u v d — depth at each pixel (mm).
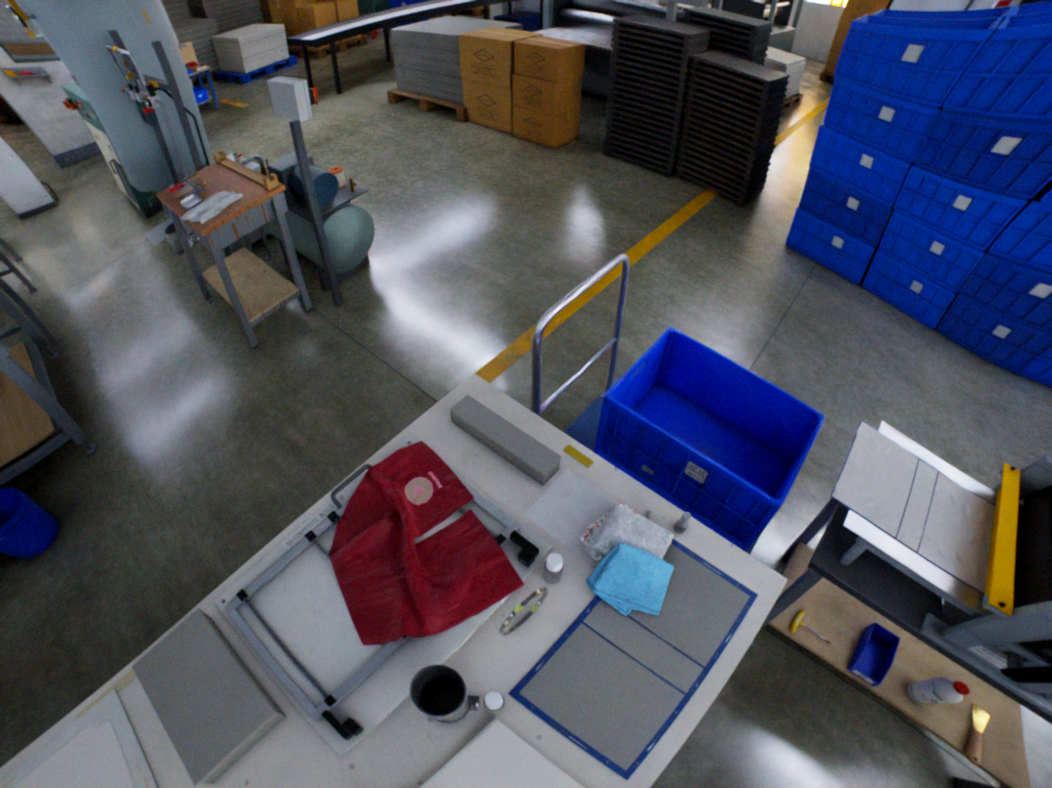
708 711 1563
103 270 3411
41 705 1512
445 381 2575
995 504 1106
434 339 2763
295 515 2098
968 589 965
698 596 1100
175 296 3104
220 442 2337
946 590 967
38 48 6880
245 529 2045
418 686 862
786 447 1685
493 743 886
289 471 2240
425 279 3094
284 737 887
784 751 1433
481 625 1076
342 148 4447
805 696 1552
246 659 995
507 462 1349
